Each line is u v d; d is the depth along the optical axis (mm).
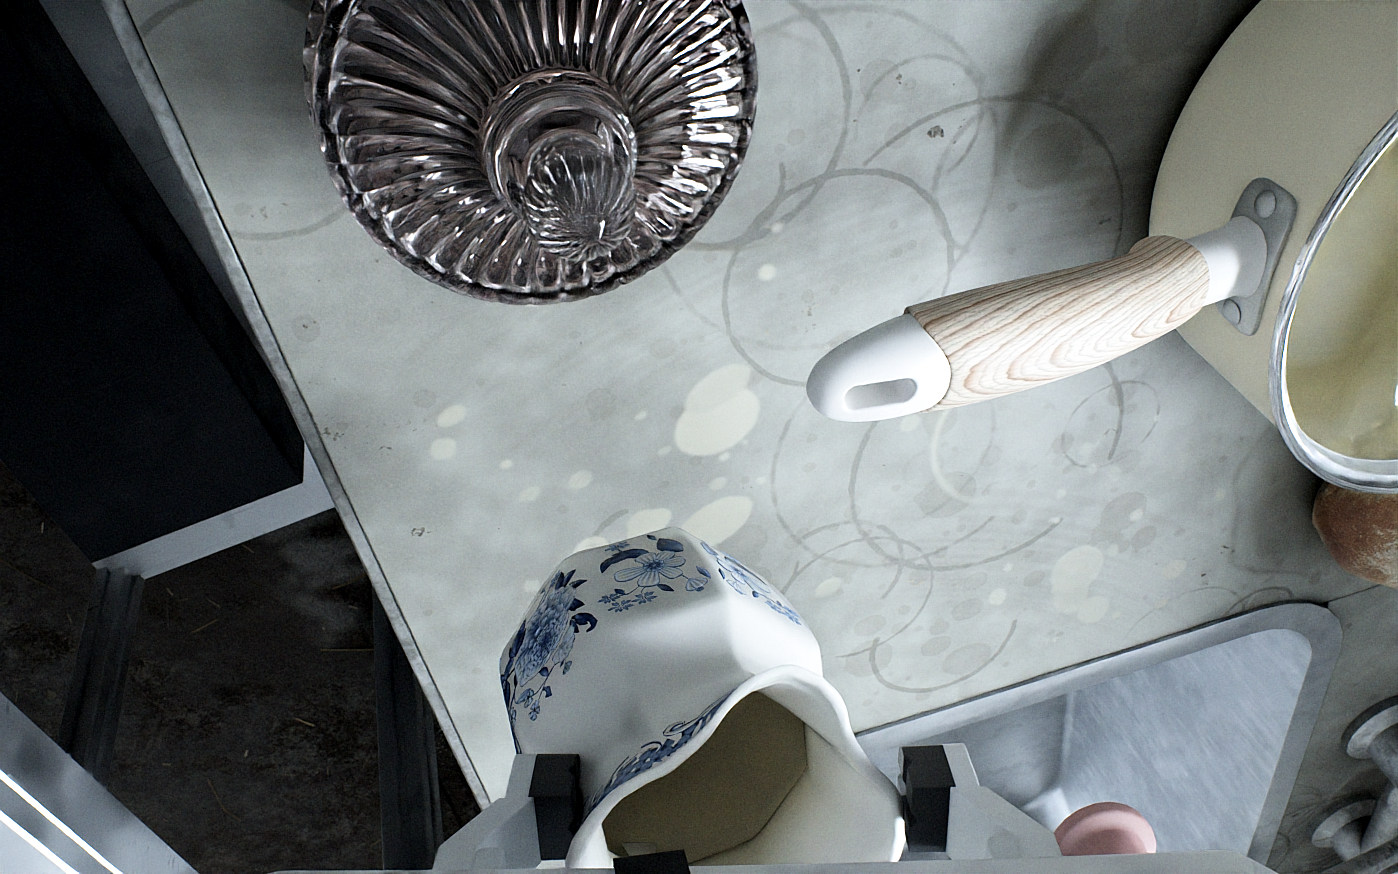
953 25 349
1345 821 732
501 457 407
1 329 1007
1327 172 320
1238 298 356
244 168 324
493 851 226
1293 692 640
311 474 1302
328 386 373
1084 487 490
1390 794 672
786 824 280
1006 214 396
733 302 391
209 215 331
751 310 395
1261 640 656
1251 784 714
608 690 261
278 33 304
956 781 242
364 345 368
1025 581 519
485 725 491
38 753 480
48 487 1115
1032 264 411
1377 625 617
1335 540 515
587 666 265
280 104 316
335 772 1841
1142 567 534
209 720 1705
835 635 510
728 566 293
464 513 419
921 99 362
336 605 1627
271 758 1786
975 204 390
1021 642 546
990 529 492
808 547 472
